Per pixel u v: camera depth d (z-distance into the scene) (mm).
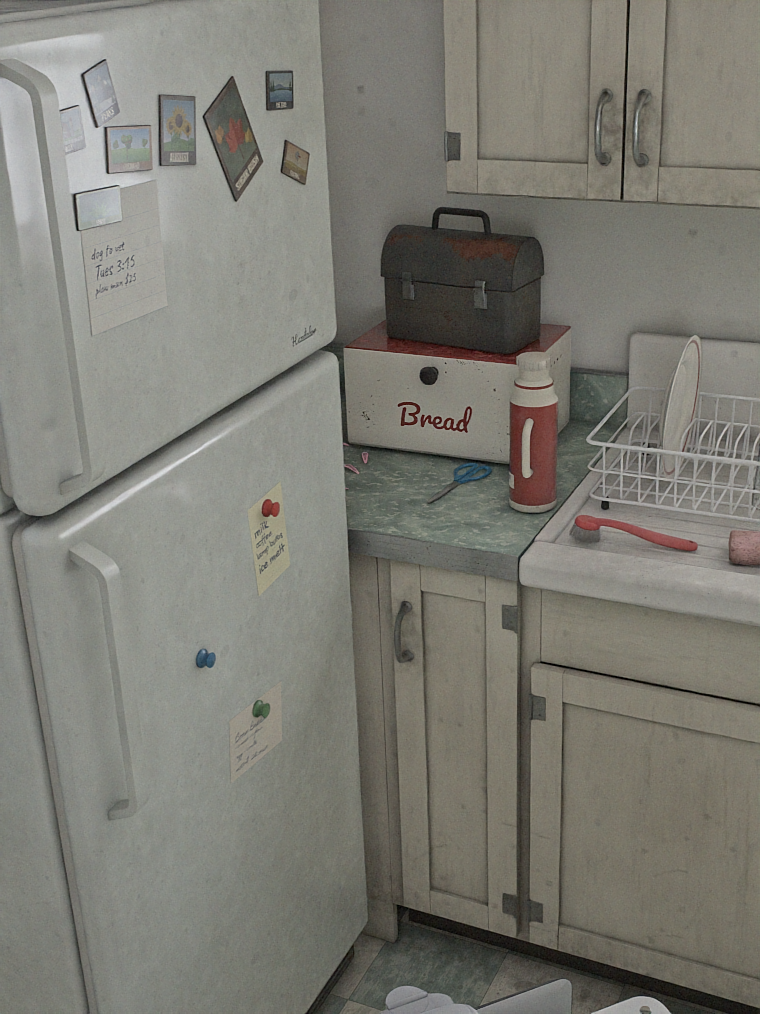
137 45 1508
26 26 1355
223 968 2013
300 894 2224
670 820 2224
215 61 1652
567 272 2563
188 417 1711
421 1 2483
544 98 2136
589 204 2494
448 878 2487
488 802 2366
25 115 1358
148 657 1706
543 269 2440
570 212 2515
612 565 2060
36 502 1483
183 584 1757
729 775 2142
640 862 2284
